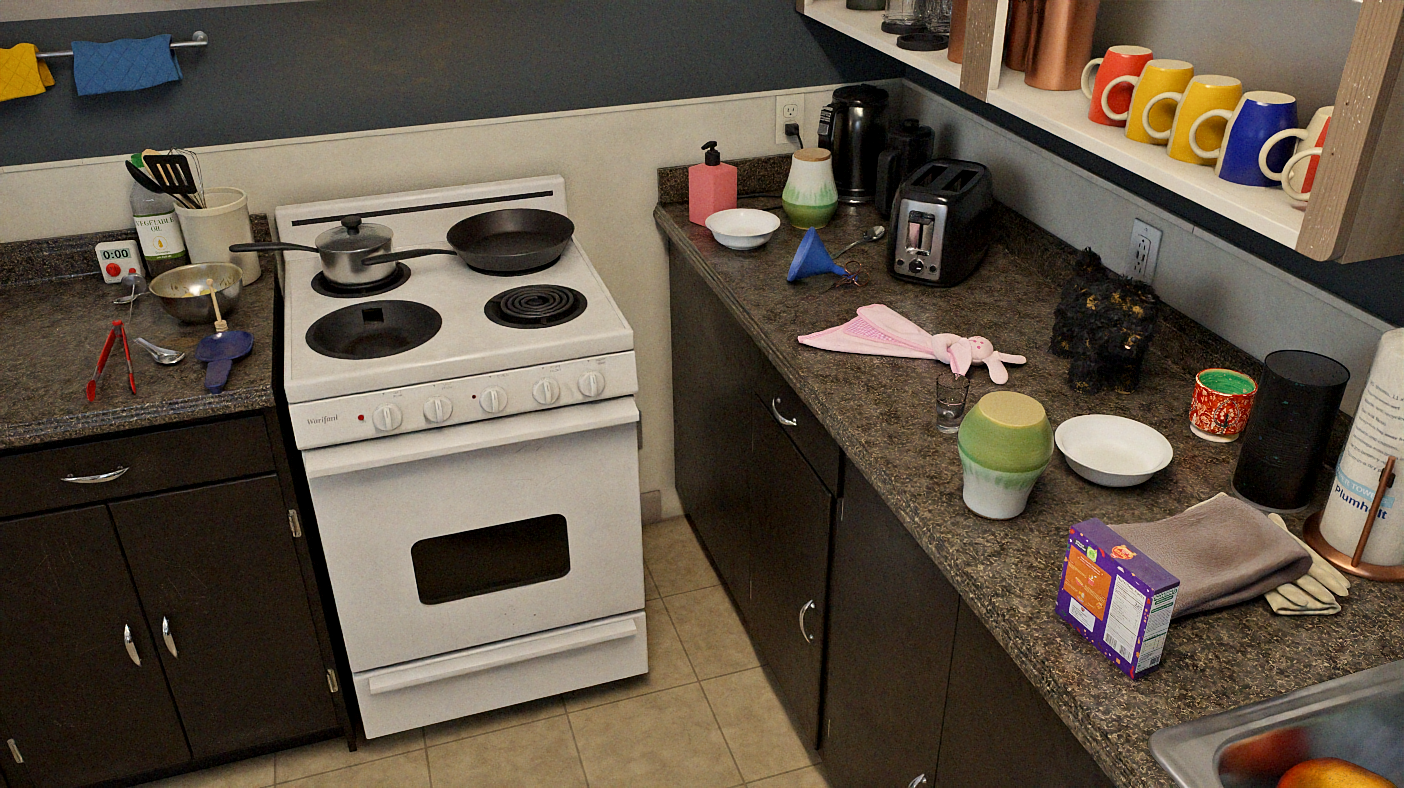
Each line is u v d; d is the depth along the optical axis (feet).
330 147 7.589
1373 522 4.452
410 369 6.278
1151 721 3.893
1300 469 4.827
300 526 6.660
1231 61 5.458
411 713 7.449
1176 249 6.055
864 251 7.630
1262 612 4.379
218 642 6.826
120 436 6.037
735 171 7.955
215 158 7.393
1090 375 5.845
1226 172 4.584
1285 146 4.454
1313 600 4.372
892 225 7.049
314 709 7.297
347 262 7.047
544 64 7.773
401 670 7.252
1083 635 4.265
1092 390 5.868
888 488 5.221
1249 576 4.320
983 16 5.817
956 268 6.997
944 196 6.811
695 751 7.654
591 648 7.674
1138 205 6.267
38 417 5.815
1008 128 7.442
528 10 7.568
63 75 6.889
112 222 7.382
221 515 6.428
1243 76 5.401
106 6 6.787
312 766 7.583
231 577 6.641
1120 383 5.861
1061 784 4.288
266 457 6.344
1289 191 4.230
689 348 8.634
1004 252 7.564
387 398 6.315
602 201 8.390
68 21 6.762
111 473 6.022
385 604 6.967
